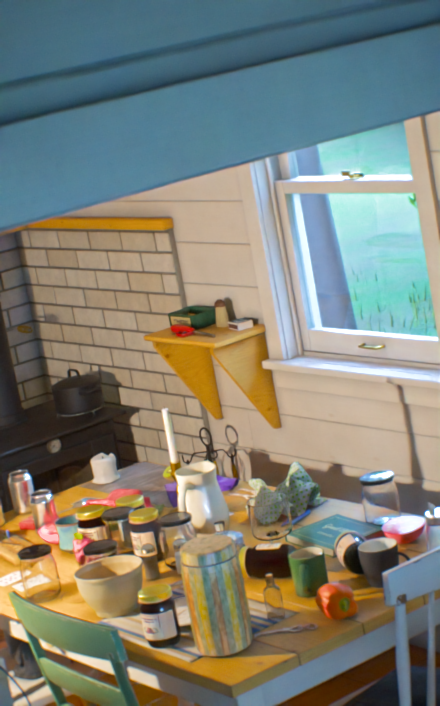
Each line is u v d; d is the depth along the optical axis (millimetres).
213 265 5945
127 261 6305
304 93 1441
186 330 5854
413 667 4310
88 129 1322
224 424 6149
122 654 3655
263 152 1420
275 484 6005
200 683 3711
